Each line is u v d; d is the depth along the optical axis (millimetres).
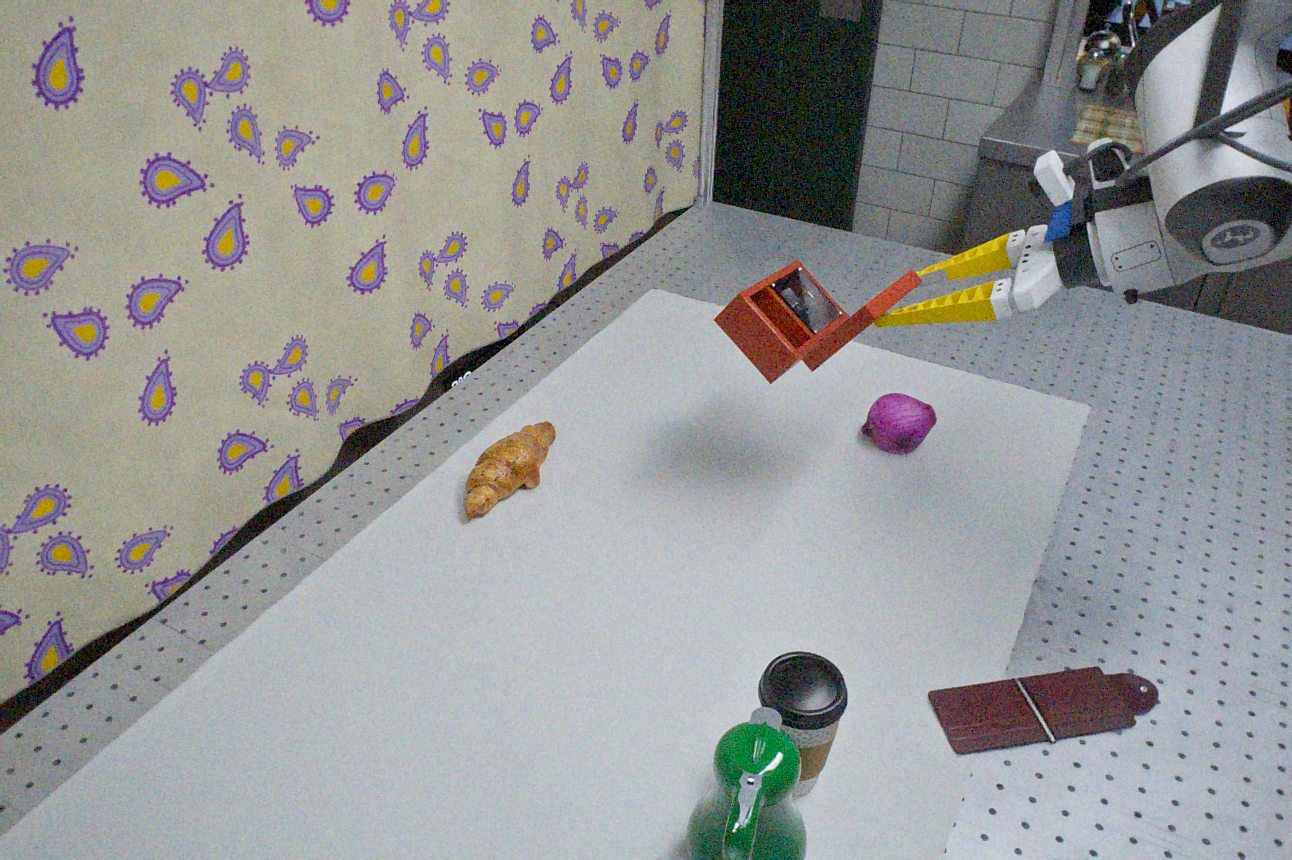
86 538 826
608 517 1019
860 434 1144
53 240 720
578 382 1228
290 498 1142
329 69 923
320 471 1064
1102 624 903
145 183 786
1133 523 1021
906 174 2521
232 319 907
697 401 1196
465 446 1116
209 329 890
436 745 787
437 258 1172
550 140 1292
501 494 1026
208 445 927
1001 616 910
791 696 696
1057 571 961
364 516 1017
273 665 851
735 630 893
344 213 1004
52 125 699
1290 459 1116
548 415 1168
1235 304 1782
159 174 795
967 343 1321
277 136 900
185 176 816
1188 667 860
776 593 932
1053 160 805
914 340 1325
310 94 922
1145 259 779
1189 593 937
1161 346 1323
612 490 1055
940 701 821
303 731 795
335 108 945
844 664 861
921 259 1531
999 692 829
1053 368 1272
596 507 1032
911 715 817
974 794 756
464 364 1367
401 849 712
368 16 940
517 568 956
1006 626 899
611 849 715
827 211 2534
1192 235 696
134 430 835
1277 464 1108
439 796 749
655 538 994
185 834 717
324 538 988
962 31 2278
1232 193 661
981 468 1094
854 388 1224
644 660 863
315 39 901
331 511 1022
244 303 911
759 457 1106
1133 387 1237
